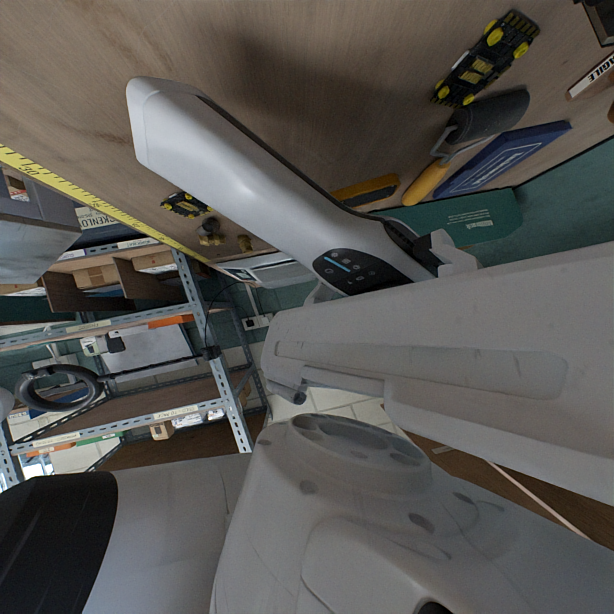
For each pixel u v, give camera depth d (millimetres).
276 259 472
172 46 98
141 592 71
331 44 110
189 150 82
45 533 71
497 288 63
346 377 79
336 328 112
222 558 65
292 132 161
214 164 84
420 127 183
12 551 64
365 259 112
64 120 120
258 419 986
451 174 282
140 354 1029
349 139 180
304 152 185
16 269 412
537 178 362
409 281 118
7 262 376
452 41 120
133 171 167
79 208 708
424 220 353
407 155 220
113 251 684
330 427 104
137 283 778
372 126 171
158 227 263
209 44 100
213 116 80
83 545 72
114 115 123
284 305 1119
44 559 66
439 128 189
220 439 885
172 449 884
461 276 74
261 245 418
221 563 64
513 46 125
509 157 244
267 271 508
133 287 750
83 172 158
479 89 149
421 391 62
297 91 131
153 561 77
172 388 987
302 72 120
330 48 112
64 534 72
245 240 343
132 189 187
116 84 108
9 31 84
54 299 704
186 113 75
